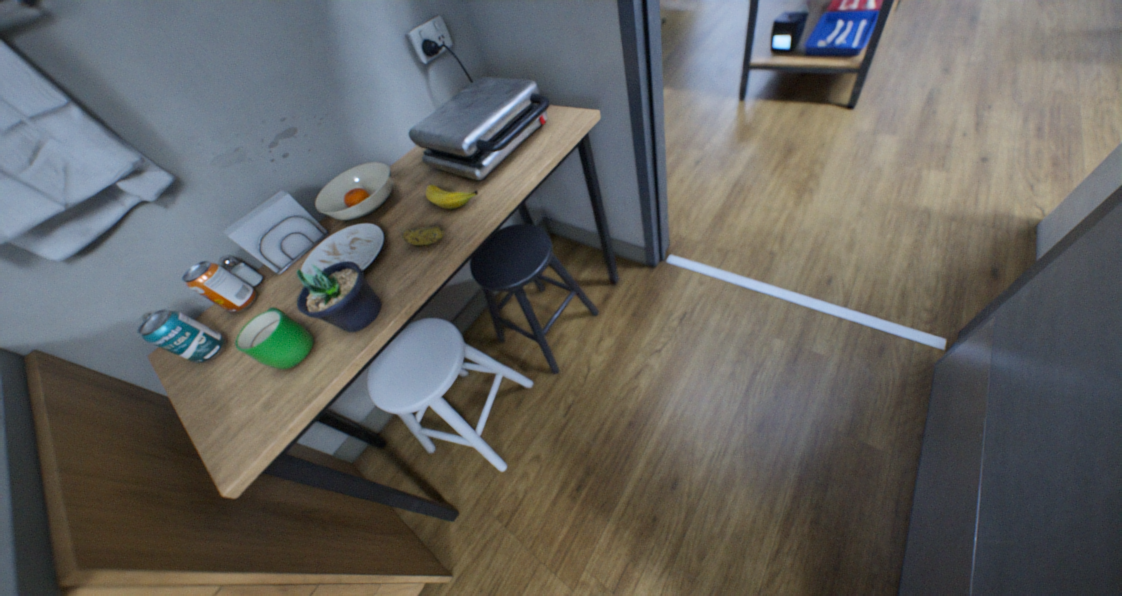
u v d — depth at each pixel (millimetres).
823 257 1424
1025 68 1822
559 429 1246
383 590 826
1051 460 573
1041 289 755
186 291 832
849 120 1880
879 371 1134
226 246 864
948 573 697
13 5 567
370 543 896
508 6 1054
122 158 646
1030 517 570
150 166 703
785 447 1067
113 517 486
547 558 1032
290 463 656
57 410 588
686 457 1108
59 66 615
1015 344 769
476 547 1088
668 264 1574
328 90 927
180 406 687
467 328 1600
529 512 1113
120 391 752
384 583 822
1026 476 608
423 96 1127
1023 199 1383
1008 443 678
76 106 596
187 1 701
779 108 2077
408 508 950
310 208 978
